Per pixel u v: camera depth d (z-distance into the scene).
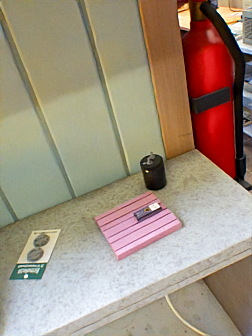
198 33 0.511
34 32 0.403
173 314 0.682
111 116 0.492
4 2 0.378
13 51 0.406
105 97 0.475
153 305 0.709
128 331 0.674
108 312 0.365
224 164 0.619
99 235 0.447
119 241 0.416
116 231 0.432
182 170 0.525
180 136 0.549
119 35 0.439
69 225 0.478
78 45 0.427
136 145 0.530
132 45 0.451
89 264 0.409
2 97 0.426
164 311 0.692
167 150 0.554
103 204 0.500
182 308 0.688
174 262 0.383
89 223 0.472
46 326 0.352
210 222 0.421
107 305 0.359
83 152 0.504
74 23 0.413
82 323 0.359
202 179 0.495
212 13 0.475
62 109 0.461
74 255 0.428
